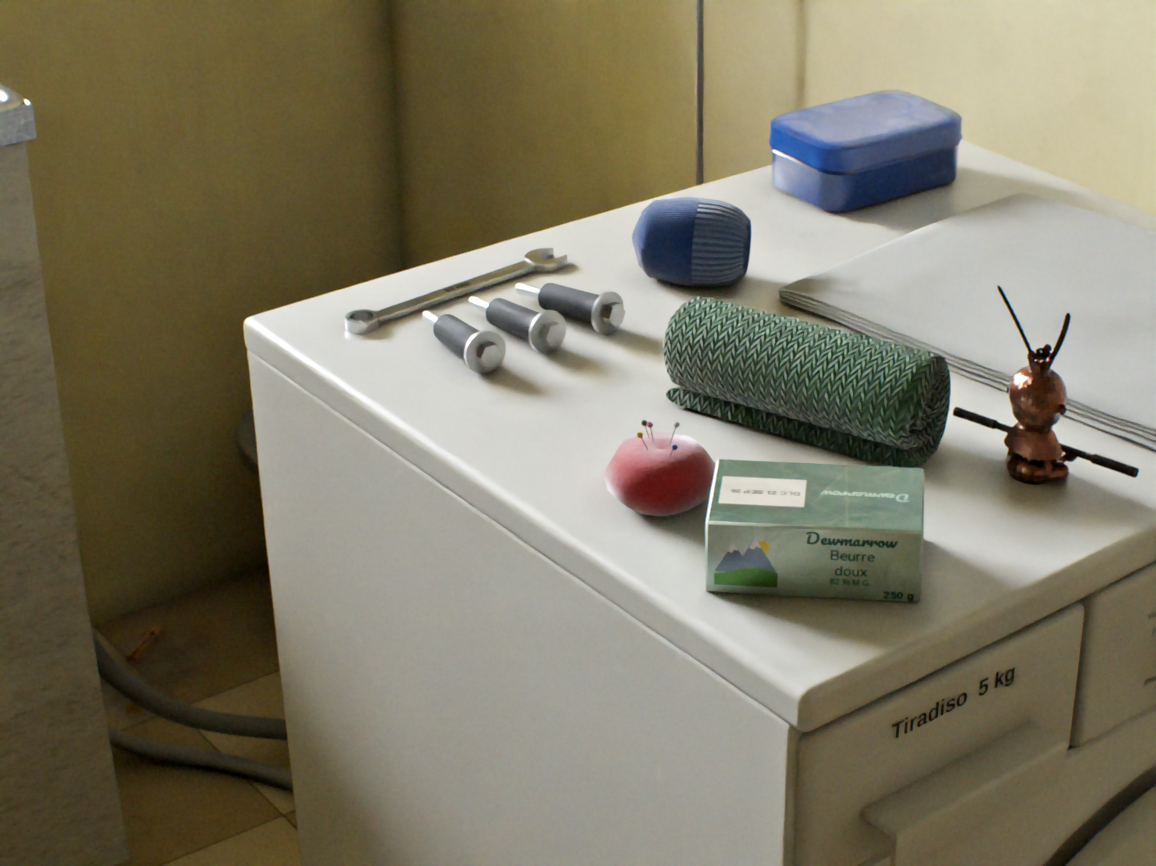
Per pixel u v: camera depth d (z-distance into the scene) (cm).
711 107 212.7
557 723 118.4
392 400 126.3
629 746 112.7
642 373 128.9
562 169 237.4
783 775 101.7
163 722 245.5
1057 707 111.6
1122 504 113.6
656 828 112.9
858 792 103.7
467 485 119.0
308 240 263.2
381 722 137.5
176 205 250.3
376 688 136.5
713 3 207.6
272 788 234.2
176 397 259.9
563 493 116.1
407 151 264.1
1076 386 123.3
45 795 196.6
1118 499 114.1
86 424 253.5
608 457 119.6
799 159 151.3
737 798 105.6
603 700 113.6
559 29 230.1
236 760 235.7
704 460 113.4
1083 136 173.4
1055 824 116.7
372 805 142.6
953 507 113.8
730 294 138.9
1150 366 125.3
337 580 136.6
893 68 189.7
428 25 251.7
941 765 107.1
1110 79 169.1
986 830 112.6
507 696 122.3
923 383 115.3
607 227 149.4
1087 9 168.9
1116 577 110.6
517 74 239.3
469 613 123.1
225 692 250.9
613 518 113.6
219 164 251.8
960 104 184.1
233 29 246.3
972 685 106.2
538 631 117.1
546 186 241.0
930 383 116.7
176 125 246.4
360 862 147.3
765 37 202.8
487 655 122.8
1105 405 121.1
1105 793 118.7
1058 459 115.3
